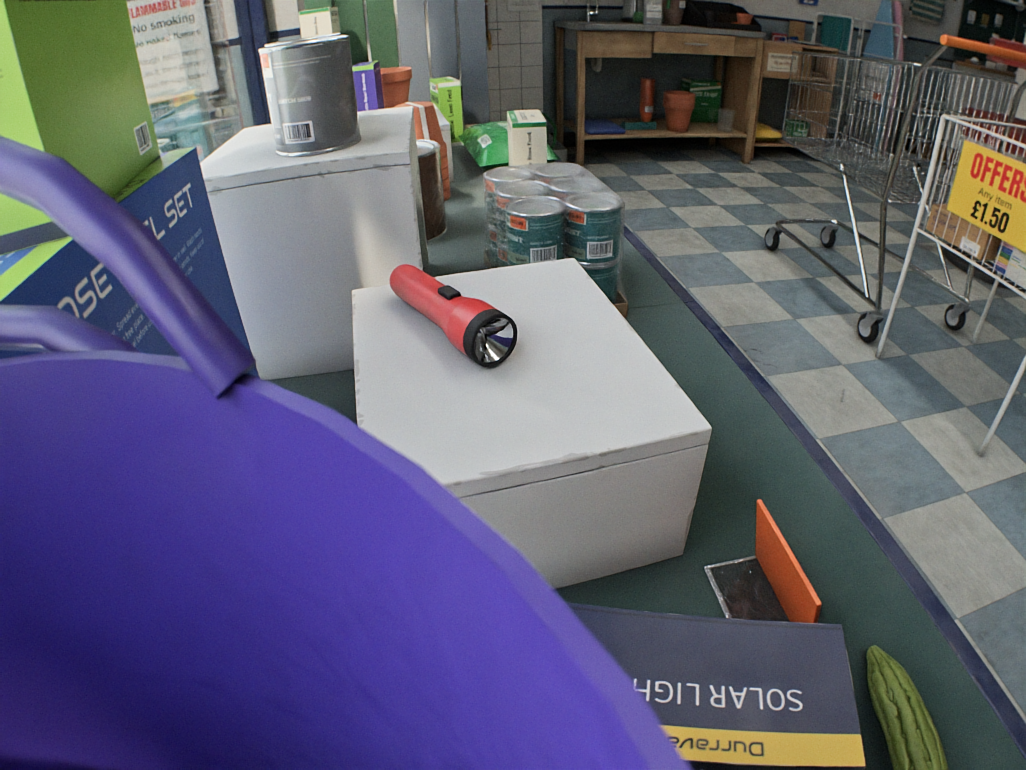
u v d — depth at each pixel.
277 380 0.709
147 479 0.140
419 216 0.908
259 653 0.167
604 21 3.509
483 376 0.458
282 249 0.617
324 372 0.717
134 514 0.147
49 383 0.128
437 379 0.457
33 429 0.133
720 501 0.533
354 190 0.595
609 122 3.713
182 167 0.433
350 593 0.124
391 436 0.403
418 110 1.118
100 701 0.181
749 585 0.456
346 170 0.581
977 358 1.797
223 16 1.560
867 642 0.402
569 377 0.455
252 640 0.164
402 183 0.600
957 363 1.773
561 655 0.068
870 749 0.334
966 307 1.862
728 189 3.249
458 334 0.454
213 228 0.499
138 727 0.193
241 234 0.598
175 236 0.420
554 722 0.075
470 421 0.415
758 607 0.438
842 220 2.882
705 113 3.882
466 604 0.089
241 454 0.123
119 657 0.175
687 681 0.264
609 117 3.977
